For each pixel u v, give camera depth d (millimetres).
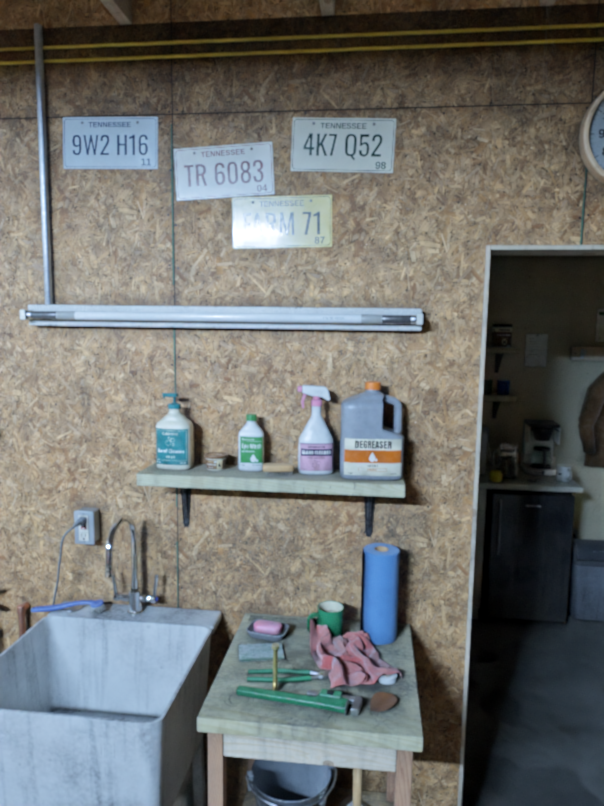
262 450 1875
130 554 2049
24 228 1949
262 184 1844
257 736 1463
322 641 1780
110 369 1975
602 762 2571
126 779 1485
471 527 1903
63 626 1979
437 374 1856
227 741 1502
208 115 1838
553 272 3986
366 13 1751
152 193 1888
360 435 1764
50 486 2052
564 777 2480
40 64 1850
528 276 4007
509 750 2636
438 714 1994
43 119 1872
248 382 1928
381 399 1769
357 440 1766
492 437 4166
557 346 4042
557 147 1737
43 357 1997
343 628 1925
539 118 1733
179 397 1960
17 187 1935
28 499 2068
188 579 2036
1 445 2054
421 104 1765
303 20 1773
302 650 1789
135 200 1896
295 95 1802
